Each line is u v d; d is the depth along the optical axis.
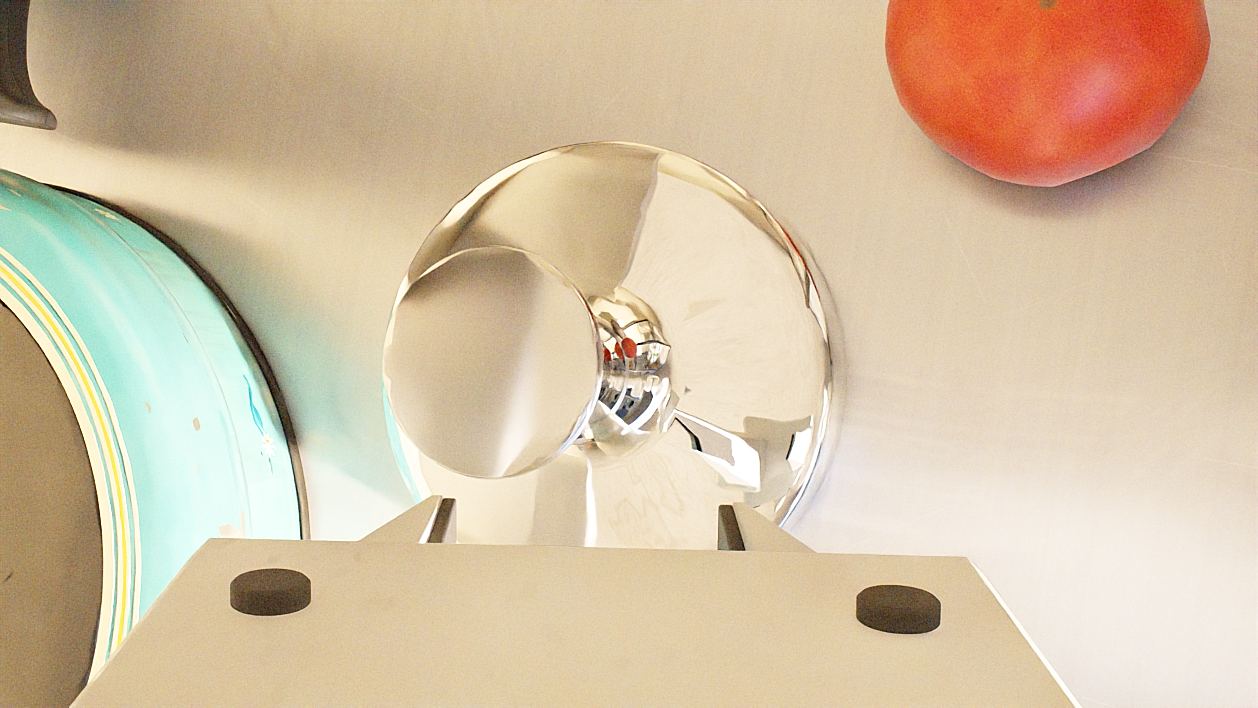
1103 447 0.332
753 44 0.367
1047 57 0.296
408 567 0.132
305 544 0.138
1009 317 0.341
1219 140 0.331
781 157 0.362
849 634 0.118
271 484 0.379
